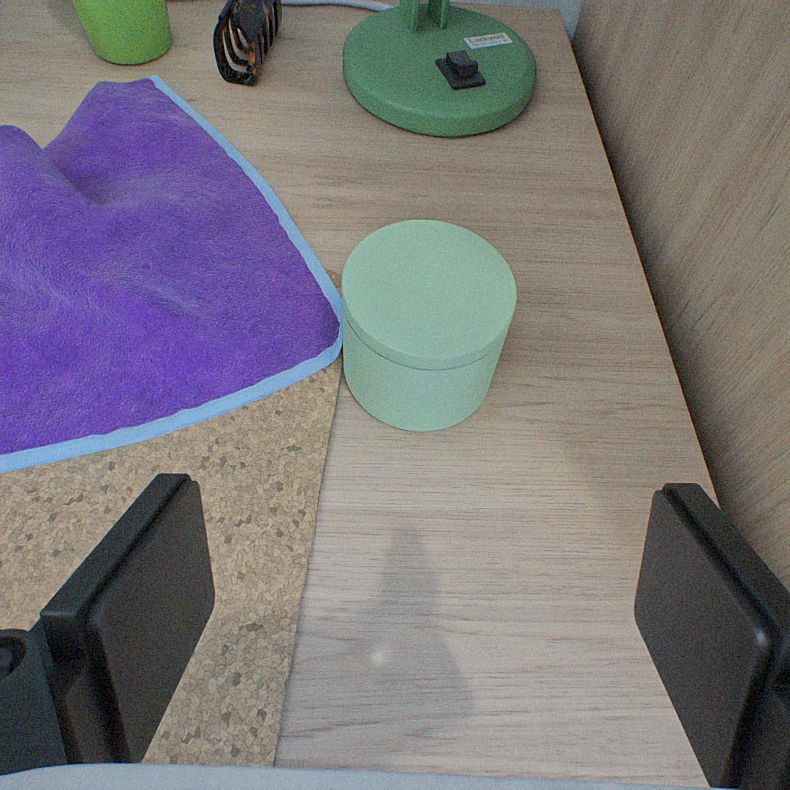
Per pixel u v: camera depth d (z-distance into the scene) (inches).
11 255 11.55
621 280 13.86
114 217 12.37
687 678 3.73
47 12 18.27
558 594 9.88
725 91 12.26
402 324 9.67
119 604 3.30
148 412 10.89
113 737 3.39
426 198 14.91
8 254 11.57
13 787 2.01
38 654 2.89
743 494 11.46
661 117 14.90
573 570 10.12
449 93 15.89
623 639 9.57
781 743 2.88
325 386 11.57
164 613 3.88
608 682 9.22
